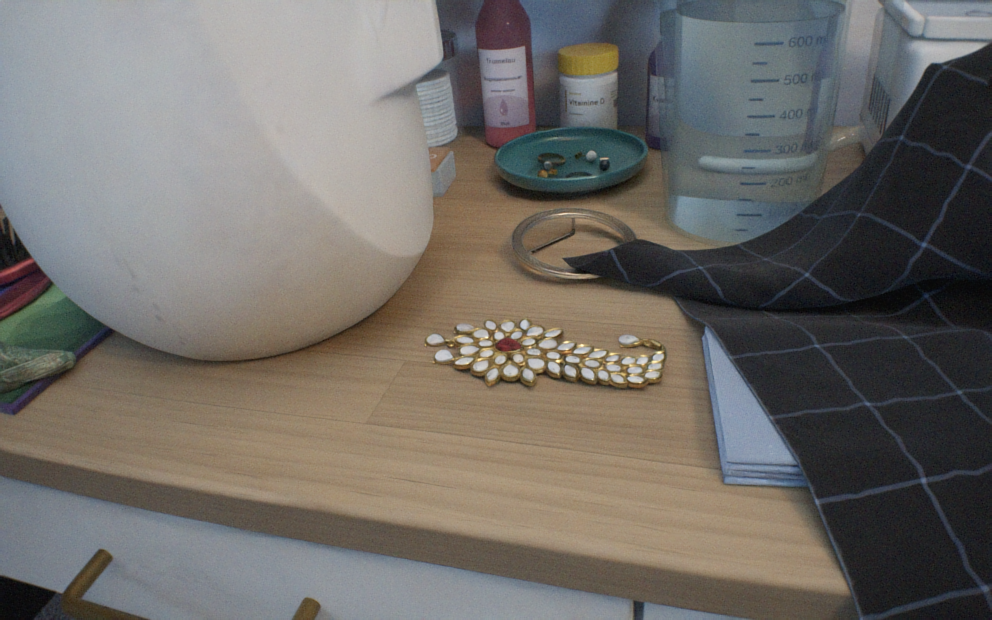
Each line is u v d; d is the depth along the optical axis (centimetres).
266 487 26.2
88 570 33.1
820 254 32.1
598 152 52.6
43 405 31.7
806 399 25.9
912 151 30.1
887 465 22.8
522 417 28.3
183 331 29.1
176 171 24.2
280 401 30.6
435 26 30.9
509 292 37.1
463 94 63.9
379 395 30.4
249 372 32.7
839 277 30.4
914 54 36.1
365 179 29.5
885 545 21.1
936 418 24.4
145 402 31.3
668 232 41.6
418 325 35.0
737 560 21.8
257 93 24.3
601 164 49.5
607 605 25.7
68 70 22.2
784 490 24.0
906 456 22.9
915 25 36.7
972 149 28.1
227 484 26.5
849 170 47.3
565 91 54.2
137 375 33.2
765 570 21.4
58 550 35.8
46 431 30.0
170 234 25.4
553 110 62.5
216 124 23.8
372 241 29.7
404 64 30.1
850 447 23.5
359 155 29.1
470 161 55.2
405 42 29.9
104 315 29.4
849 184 34.3
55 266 27.7
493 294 37.0
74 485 29.2
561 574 23.5
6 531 36.6
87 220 25.1
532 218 41.0
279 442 28.3
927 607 19.7
